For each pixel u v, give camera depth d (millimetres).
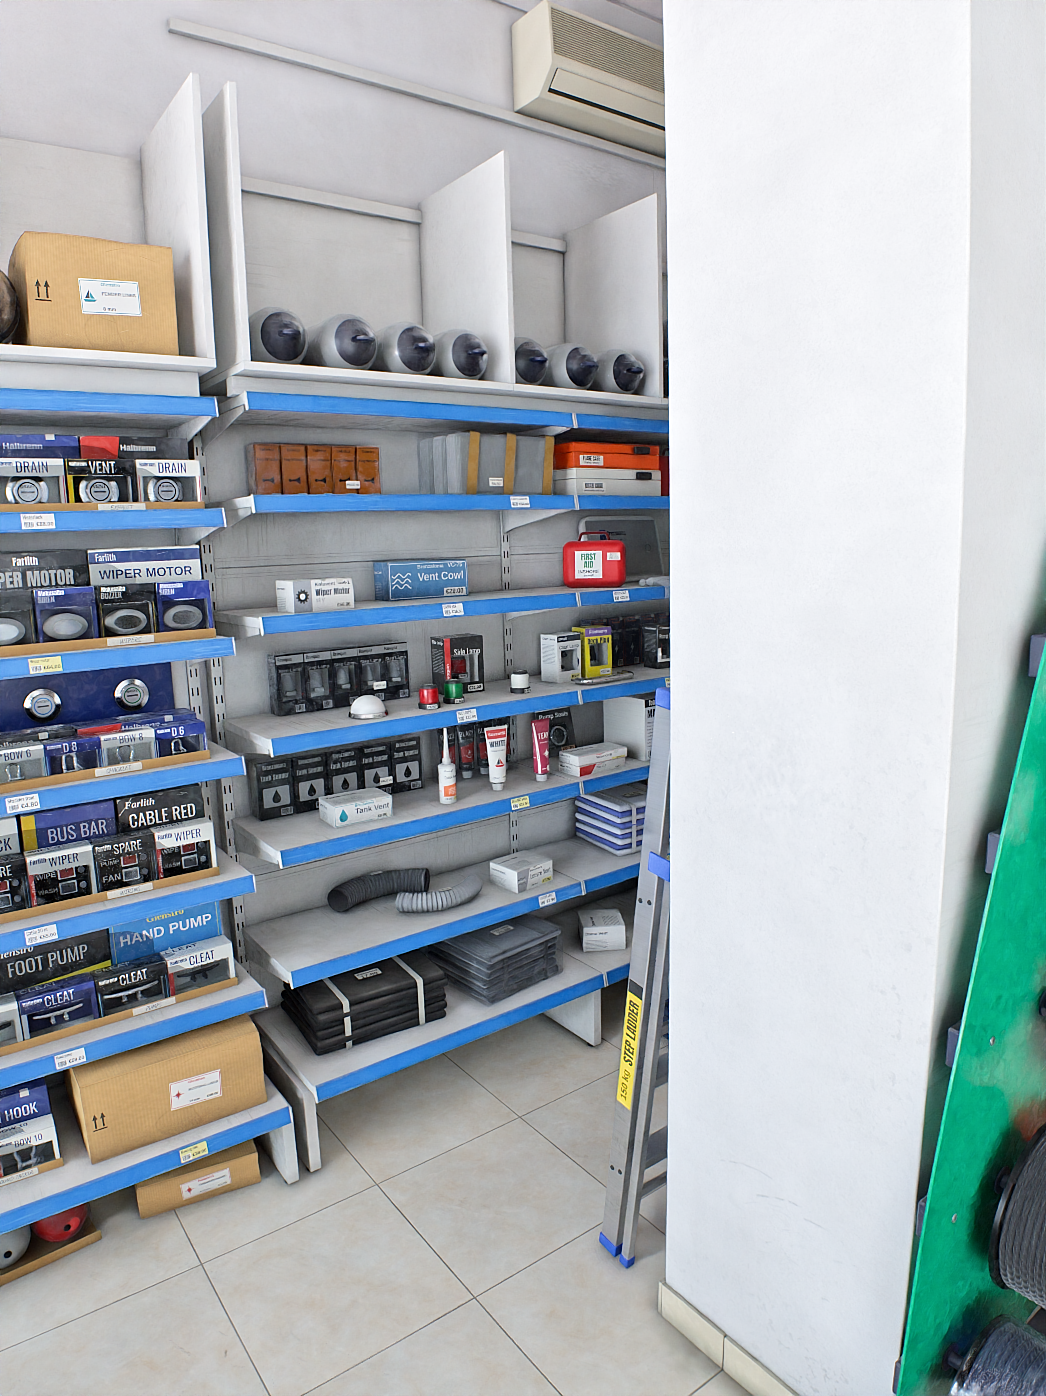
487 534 2850
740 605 1436
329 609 2265
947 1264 1259
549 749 3048
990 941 1190
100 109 2091
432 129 2614
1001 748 1266
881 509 1215
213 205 1986
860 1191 1376
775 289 1304
